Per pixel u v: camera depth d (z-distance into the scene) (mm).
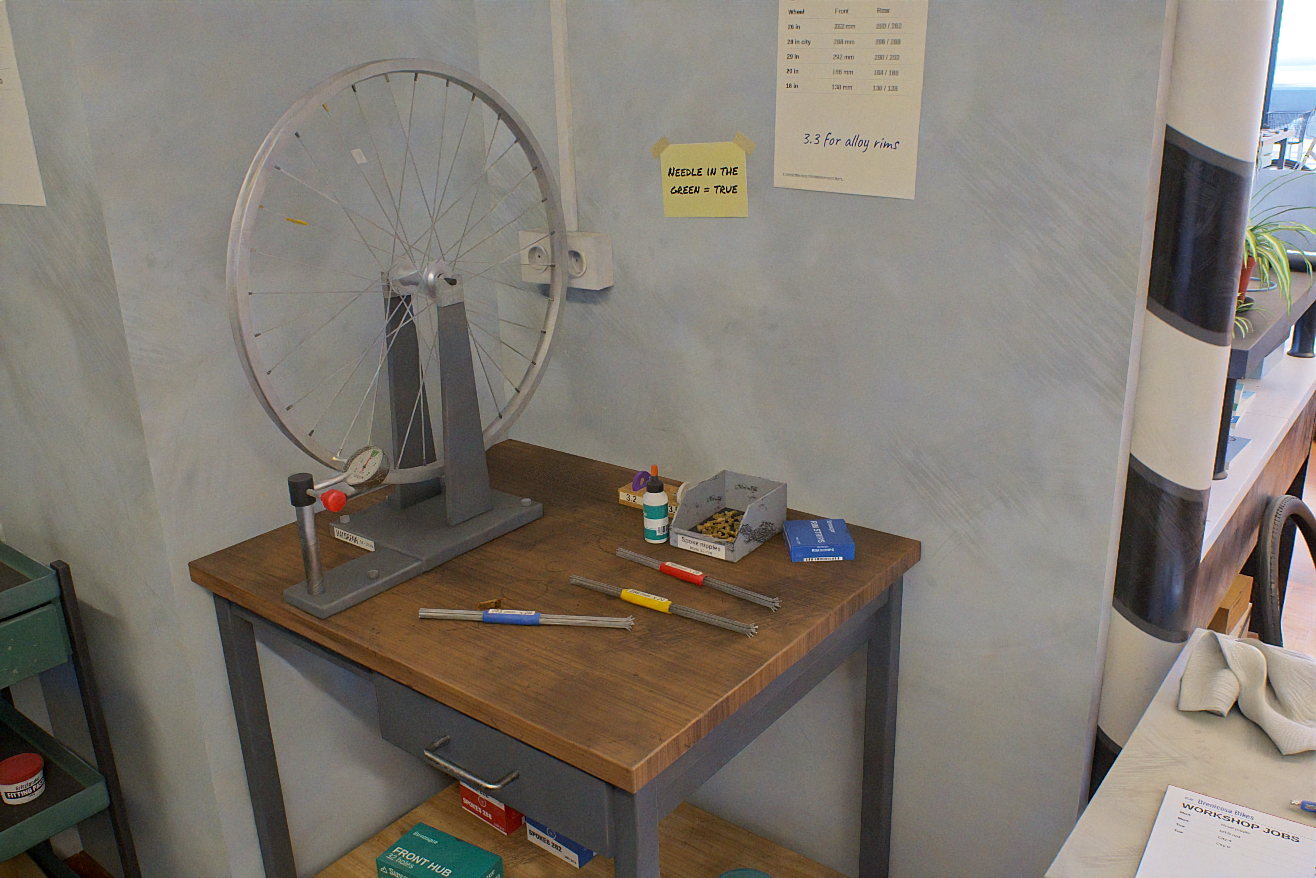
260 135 1501
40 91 1369
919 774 1622
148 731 1729
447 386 1479
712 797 1918
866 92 1379
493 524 1541
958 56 1296
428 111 1721
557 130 1702
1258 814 1055
